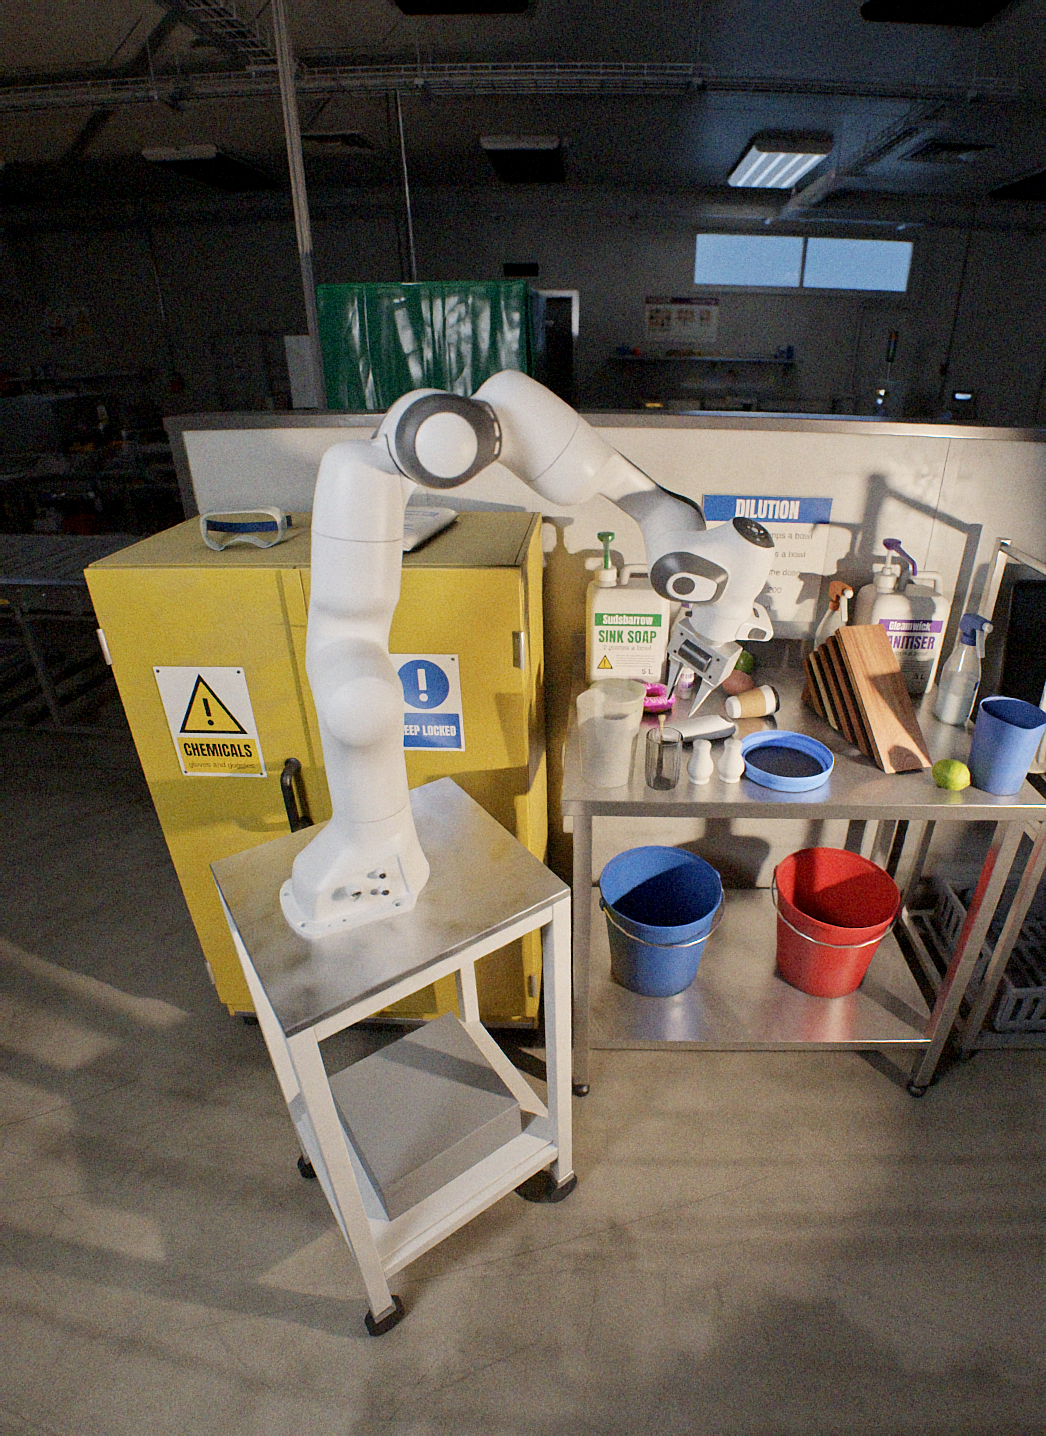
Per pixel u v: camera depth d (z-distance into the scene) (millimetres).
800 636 1770
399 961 943
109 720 3317
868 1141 1567
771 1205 1445
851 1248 1367
